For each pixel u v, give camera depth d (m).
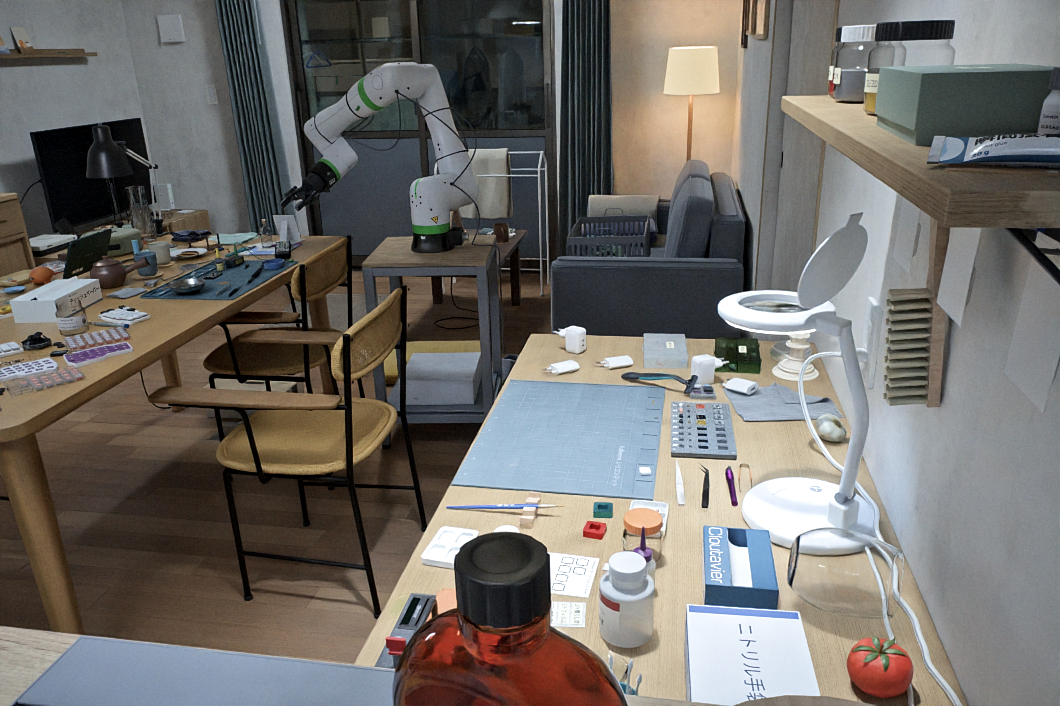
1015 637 0.672
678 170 4.886
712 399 1.438
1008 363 0.620
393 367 3.614
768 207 2.890
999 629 0.704
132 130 4.927
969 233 0.723
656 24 4.623
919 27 0.705
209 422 3.282
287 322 2.537
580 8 4.545
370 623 2.095
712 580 0.881
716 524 1.065
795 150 2.241
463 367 3.077
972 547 0.774
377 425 2.212
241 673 0.451
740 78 4.295
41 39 4.506
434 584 0.963
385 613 0.916
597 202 4.514
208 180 5.456
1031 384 0.579
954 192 0.384
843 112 0.801
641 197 4.480
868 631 0.864
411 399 3.002
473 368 3.064
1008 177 0.412
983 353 0.764
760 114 3.092
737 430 1.320
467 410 2.955
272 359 2.717
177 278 2.557
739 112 4.275
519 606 0.258
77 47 4.774
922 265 0.966
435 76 2.920
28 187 4.454
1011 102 0.520
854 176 1.365
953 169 0.434
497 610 0.258
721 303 1.050
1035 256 0.468
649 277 3.231
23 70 4.391
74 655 0.469
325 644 2.026
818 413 1.369
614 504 1.119
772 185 2.861
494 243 3.069
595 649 0.851
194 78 5.223
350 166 3.135
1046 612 0.619
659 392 1.469
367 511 2.608
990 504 0.734
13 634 0.565
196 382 3.691
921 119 0.534
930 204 0.411
